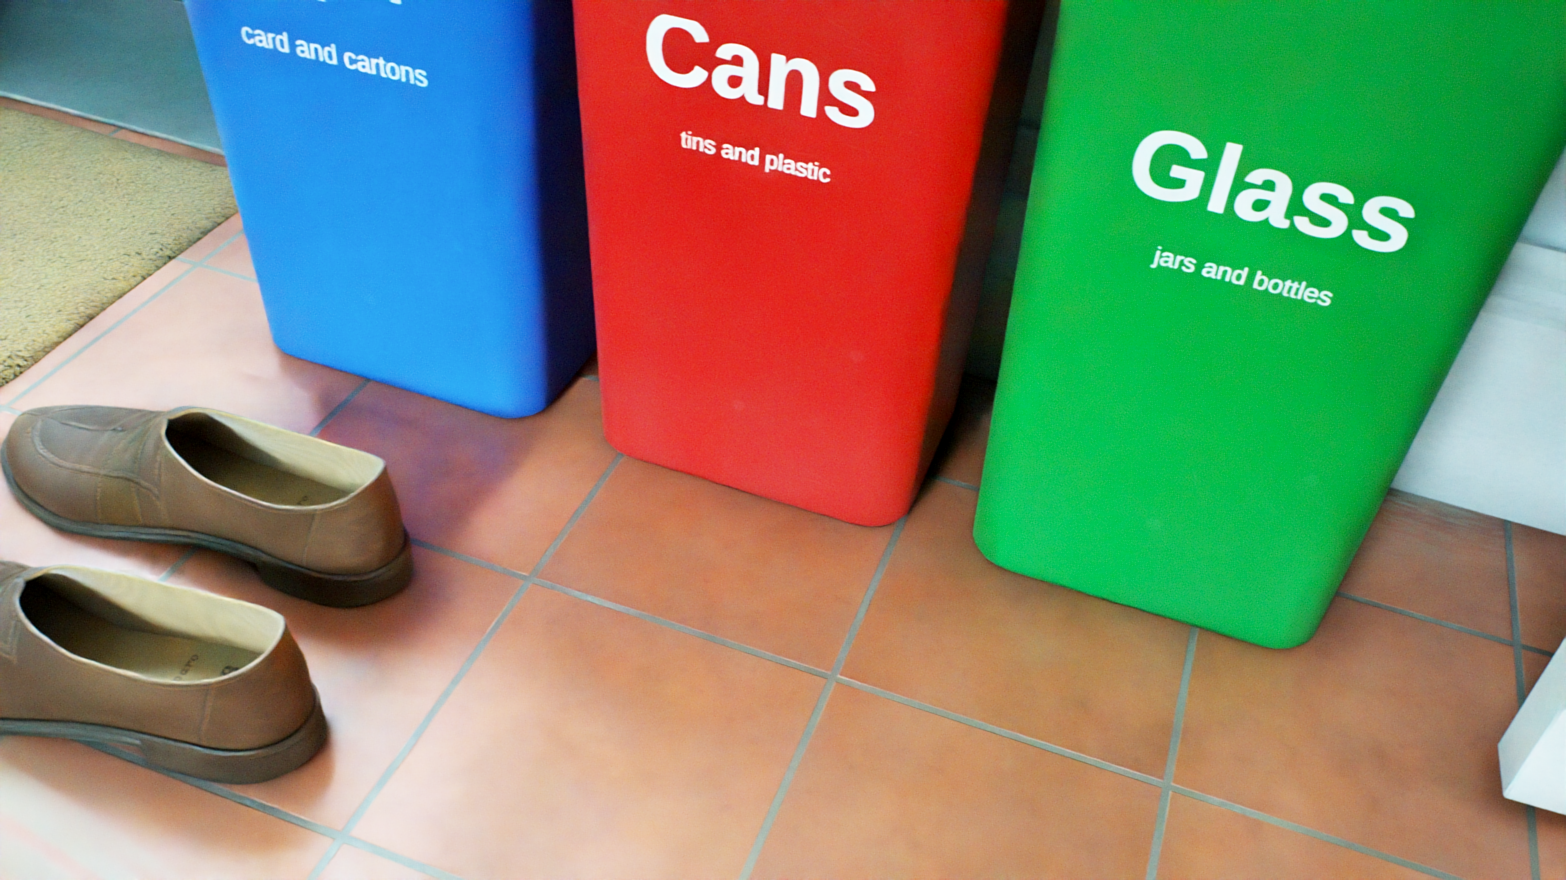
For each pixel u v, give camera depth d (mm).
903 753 772
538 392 958
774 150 753
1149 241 711
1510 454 945
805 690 801
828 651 826
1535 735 749
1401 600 902
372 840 701
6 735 731
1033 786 762
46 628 774
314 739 728
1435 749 807
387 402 970
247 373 981
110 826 695
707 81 741
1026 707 806
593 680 794
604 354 896
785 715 786
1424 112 626
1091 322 753
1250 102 649
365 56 808
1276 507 787
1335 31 617
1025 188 952
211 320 1026
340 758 738
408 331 939
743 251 802
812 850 719
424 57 794
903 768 764
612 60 753
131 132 1228
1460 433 948
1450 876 740
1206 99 656
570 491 915
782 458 894
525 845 707
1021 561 879
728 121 752
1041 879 717
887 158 733
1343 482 761
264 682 686
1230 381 746
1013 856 727
